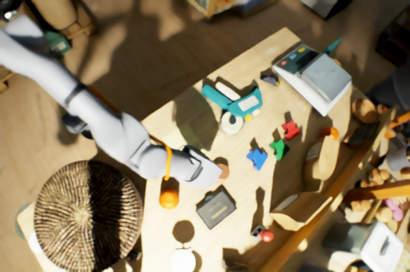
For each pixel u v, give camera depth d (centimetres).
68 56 180.5
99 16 202.9
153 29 201.3
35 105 159.2
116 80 175.4
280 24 223.5
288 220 53.2
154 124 70.4
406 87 125.6
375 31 246.4
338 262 57.0
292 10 236.7
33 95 162.3
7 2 131.7
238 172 67.3
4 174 135.6
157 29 201.8
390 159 83.3
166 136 69.2
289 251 53.4
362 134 69.6
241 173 67.2
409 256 70.2
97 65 179.4
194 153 48.9
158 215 60.0
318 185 58.7
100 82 173.2
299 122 76.5
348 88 81.8
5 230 121.5
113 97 169.2
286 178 68.1
